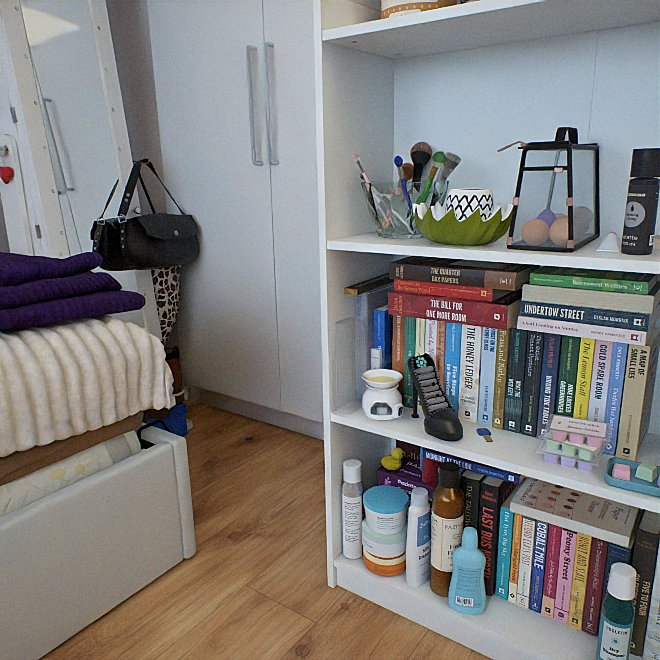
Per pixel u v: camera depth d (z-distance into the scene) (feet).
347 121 3.562
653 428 3.464
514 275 3.213
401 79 3.894
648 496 2.825
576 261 2.734
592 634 3.449
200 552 4.655
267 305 6.241
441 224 3.121
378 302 3.949
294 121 5.490
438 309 3.544
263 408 6.964
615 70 3.163
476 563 3.533
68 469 3.799
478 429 3.551
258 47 5.540
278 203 5.831
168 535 4.345
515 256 2.898
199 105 6.159
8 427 3.282
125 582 4.081
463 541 3.553
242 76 5.732
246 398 6.779
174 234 6.145
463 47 3.543
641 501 2.810
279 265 6.011
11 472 3.433
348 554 4.143
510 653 3.494
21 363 3.401
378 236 3.702
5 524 3.339
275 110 5.591
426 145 3.790
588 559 3.354
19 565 3.426
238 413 7.254
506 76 3.499
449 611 3.657
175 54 6.195
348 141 3.600
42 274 3.898
